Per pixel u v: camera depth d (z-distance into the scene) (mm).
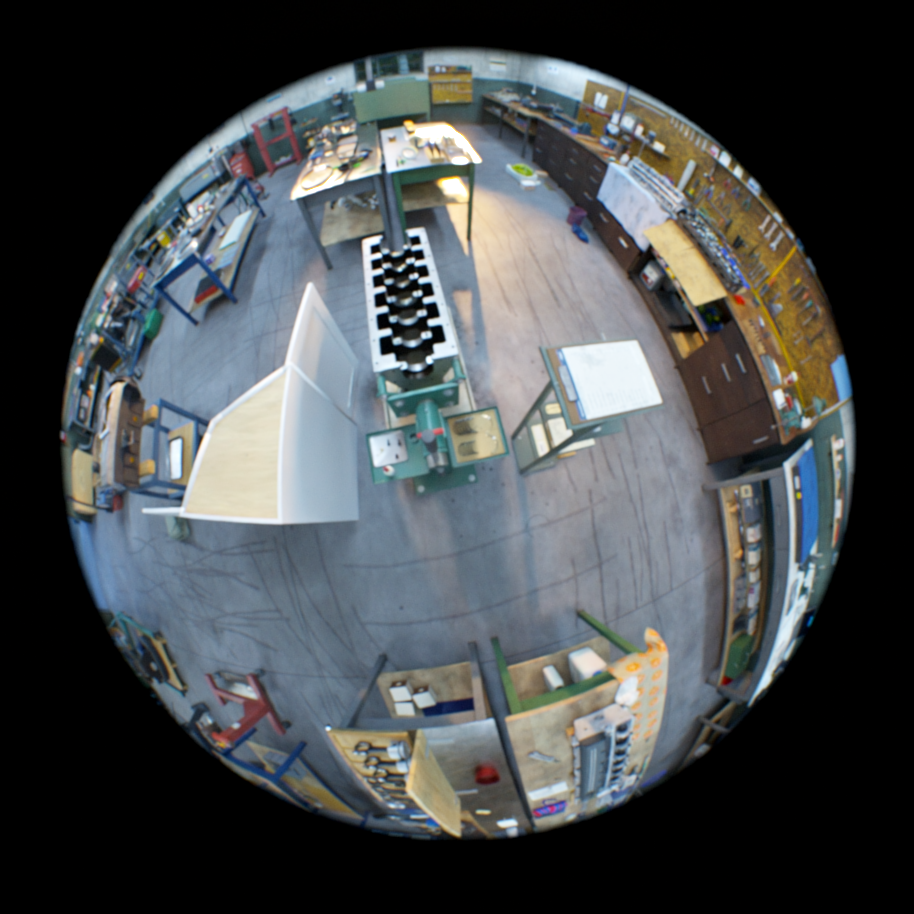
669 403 1923
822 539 690
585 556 1684
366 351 1991
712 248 1105
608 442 1850
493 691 1474
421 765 544
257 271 2244
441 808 400
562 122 1805
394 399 846
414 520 1738
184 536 1623
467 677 1335
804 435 1032
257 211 2300
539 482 1791
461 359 1497
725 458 1588
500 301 2093
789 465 900
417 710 1271
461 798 593
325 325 1346
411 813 515
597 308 2103
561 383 750
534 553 1694
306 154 3084
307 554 1676
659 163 1370
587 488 1782
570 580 1651
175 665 1266
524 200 2457
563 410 736
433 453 717
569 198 2514
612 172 1581
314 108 1960
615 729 562
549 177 2641
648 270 1967
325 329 1351
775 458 1354
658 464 1816
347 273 2176
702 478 1790
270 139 2260
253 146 2192
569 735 650
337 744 666
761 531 1456
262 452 947
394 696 1225
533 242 2272
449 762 680
